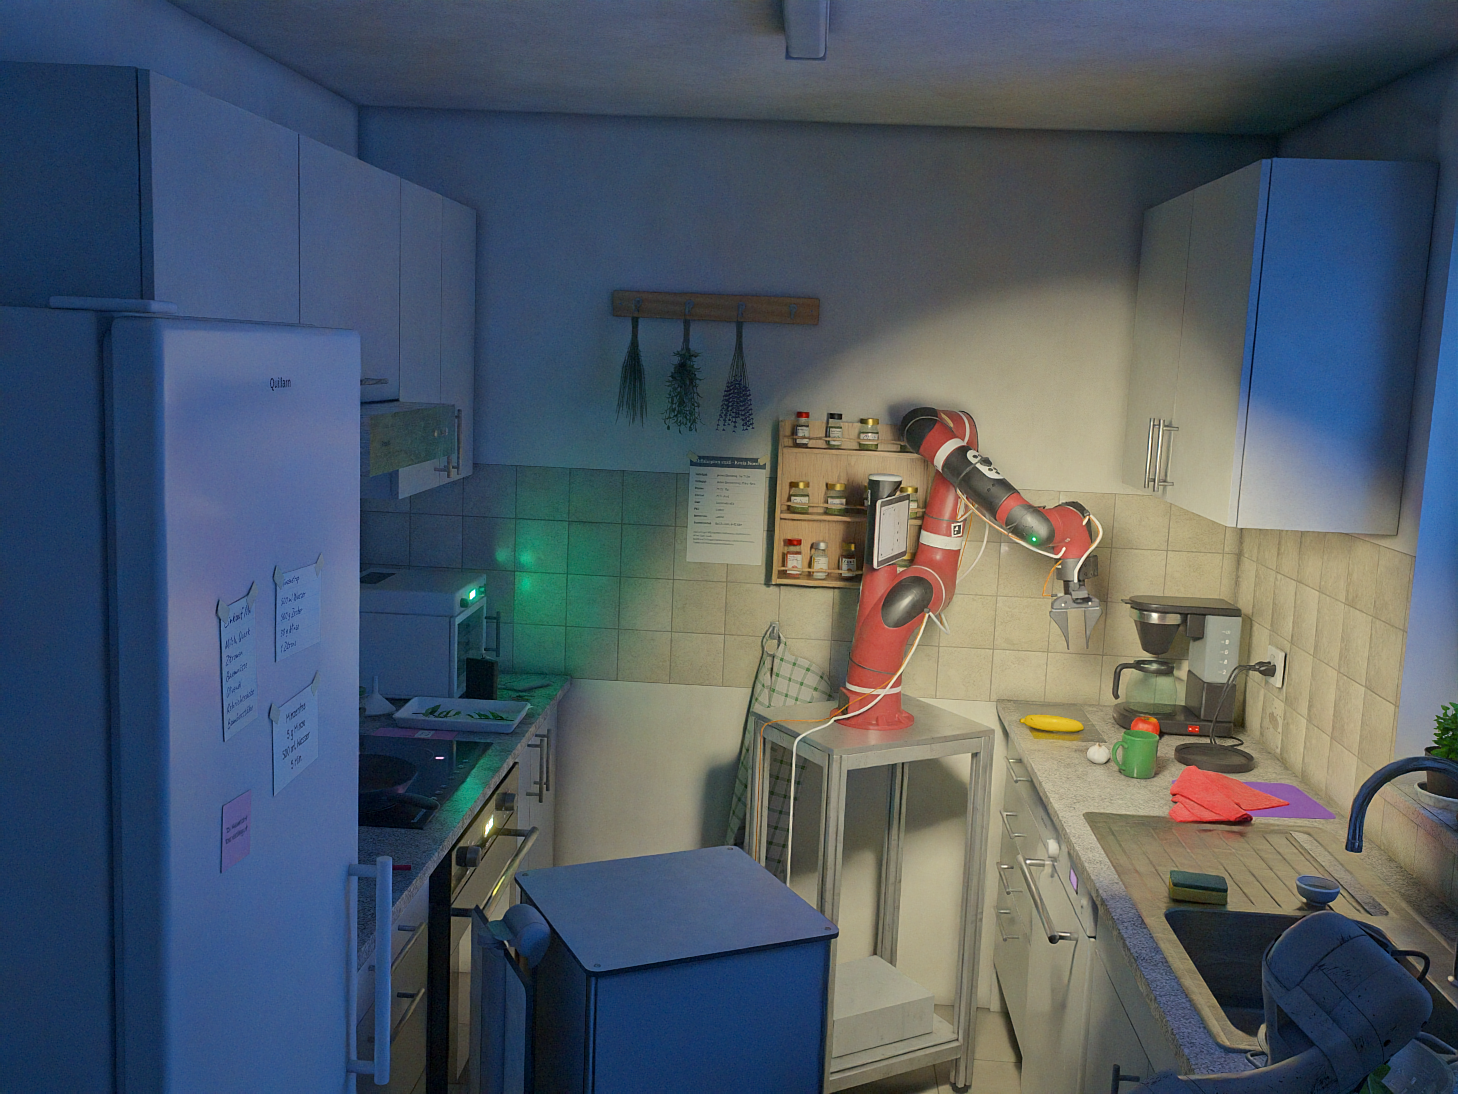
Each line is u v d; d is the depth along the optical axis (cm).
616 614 386.1
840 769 314.7
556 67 307.5
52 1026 143.3
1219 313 288.6
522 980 215.9
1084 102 322.6
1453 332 259.4
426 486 335.7
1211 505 287.2
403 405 291.5
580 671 389.0
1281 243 267.7
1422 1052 172.6
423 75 323.8
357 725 198.0
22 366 134.0
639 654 387.3
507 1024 223.6
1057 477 373.5
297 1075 181.1
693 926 230.9
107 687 139.0
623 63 300.0
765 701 378.9
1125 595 376.8
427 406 291.7
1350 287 268.1
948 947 393.5
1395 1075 174.3
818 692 385.6
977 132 362.5
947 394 372.2
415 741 316.7
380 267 292.6
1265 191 266.8
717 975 224.2
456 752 309.5
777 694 380.7
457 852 265.2
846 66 293.3
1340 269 267.7
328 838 188.2
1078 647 379.5
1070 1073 275.1
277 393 162.5
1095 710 374.4
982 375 371.0
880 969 359.8
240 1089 162.4
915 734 328.0
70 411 134.3
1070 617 378.5
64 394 134.1
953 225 366.1
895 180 365.5
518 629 388.5
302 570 172.8
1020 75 295.4
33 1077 144.2
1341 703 298.1
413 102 361.3
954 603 379.9
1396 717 270.7
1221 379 284.7
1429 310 265.3
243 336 152.1
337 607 187.0
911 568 335.2
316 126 341.9
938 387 372.1
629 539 383.0
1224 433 280.7
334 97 353.4
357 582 194.8
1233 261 280.8
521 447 381.3
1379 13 234.9
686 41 276.1
